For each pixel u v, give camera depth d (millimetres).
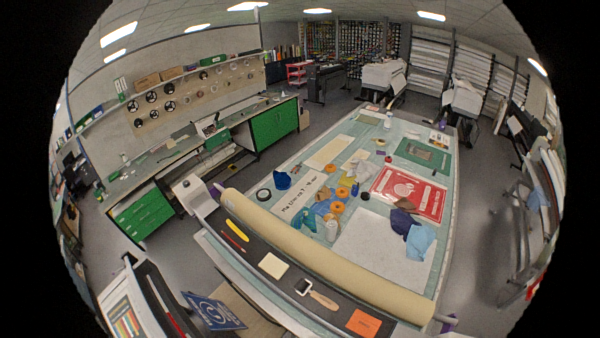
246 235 782
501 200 2195
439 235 1049
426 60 5535
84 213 2221
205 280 1682
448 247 971
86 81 1051
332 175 1567
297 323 745
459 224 2023
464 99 2690
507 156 3136
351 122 2319
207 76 2567
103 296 610
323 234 1146
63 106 1586
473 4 1020
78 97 1017
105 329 668
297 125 3806
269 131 3212
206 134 2222
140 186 1679
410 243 1027
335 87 5417
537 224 1591
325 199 1365
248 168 3144
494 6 652
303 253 777
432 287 802
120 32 1215
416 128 2190
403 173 1542
